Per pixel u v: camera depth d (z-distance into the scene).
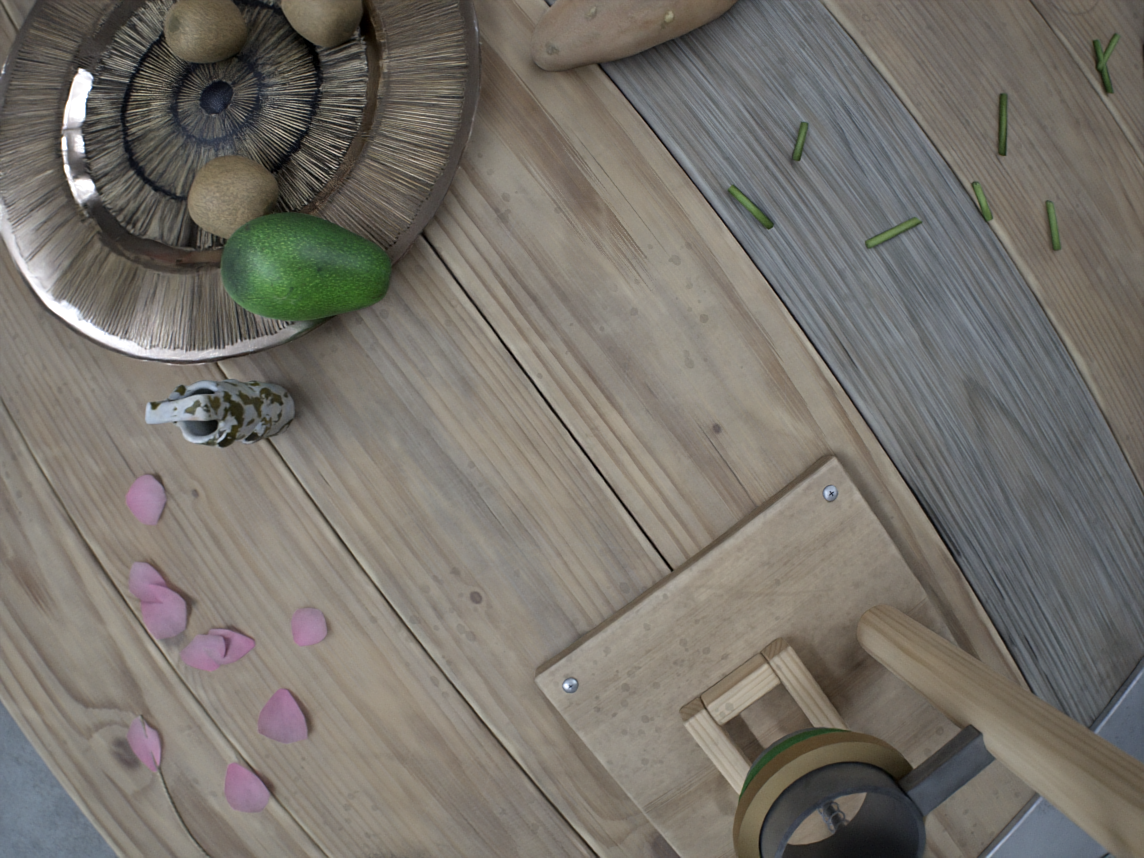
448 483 0.471
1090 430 0.473
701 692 0.458
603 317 0.468
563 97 0.464
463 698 0.479
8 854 1.394
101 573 0.472
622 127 0.465
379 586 0.473
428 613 0.473
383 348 0.468
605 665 0.457
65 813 1.391
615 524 0.472
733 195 0.462
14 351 0.466
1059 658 0.478
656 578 0.474
